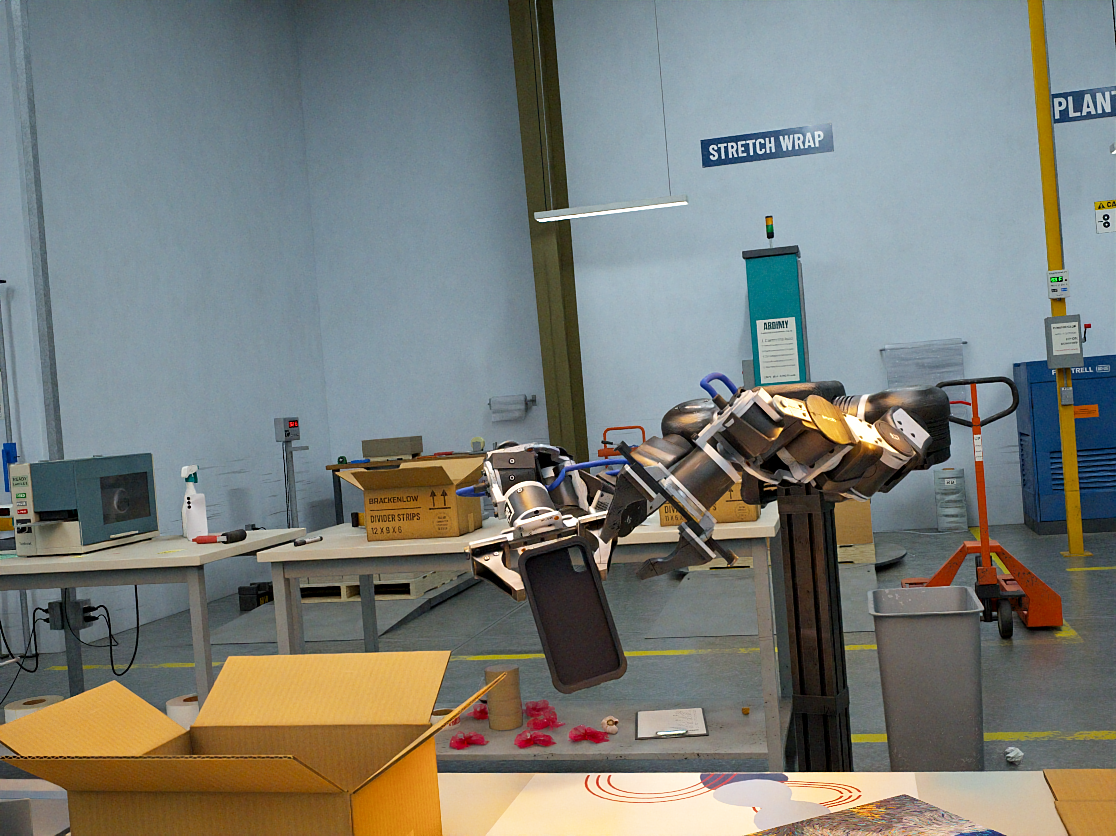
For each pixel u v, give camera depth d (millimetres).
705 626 6215
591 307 10258
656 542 3343
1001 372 9454
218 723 1266
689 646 5815
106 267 7774
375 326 10756
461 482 3654
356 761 1225
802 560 1621
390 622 7022
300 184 10700
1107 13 9169
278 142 10333
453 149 10516
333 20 10754
